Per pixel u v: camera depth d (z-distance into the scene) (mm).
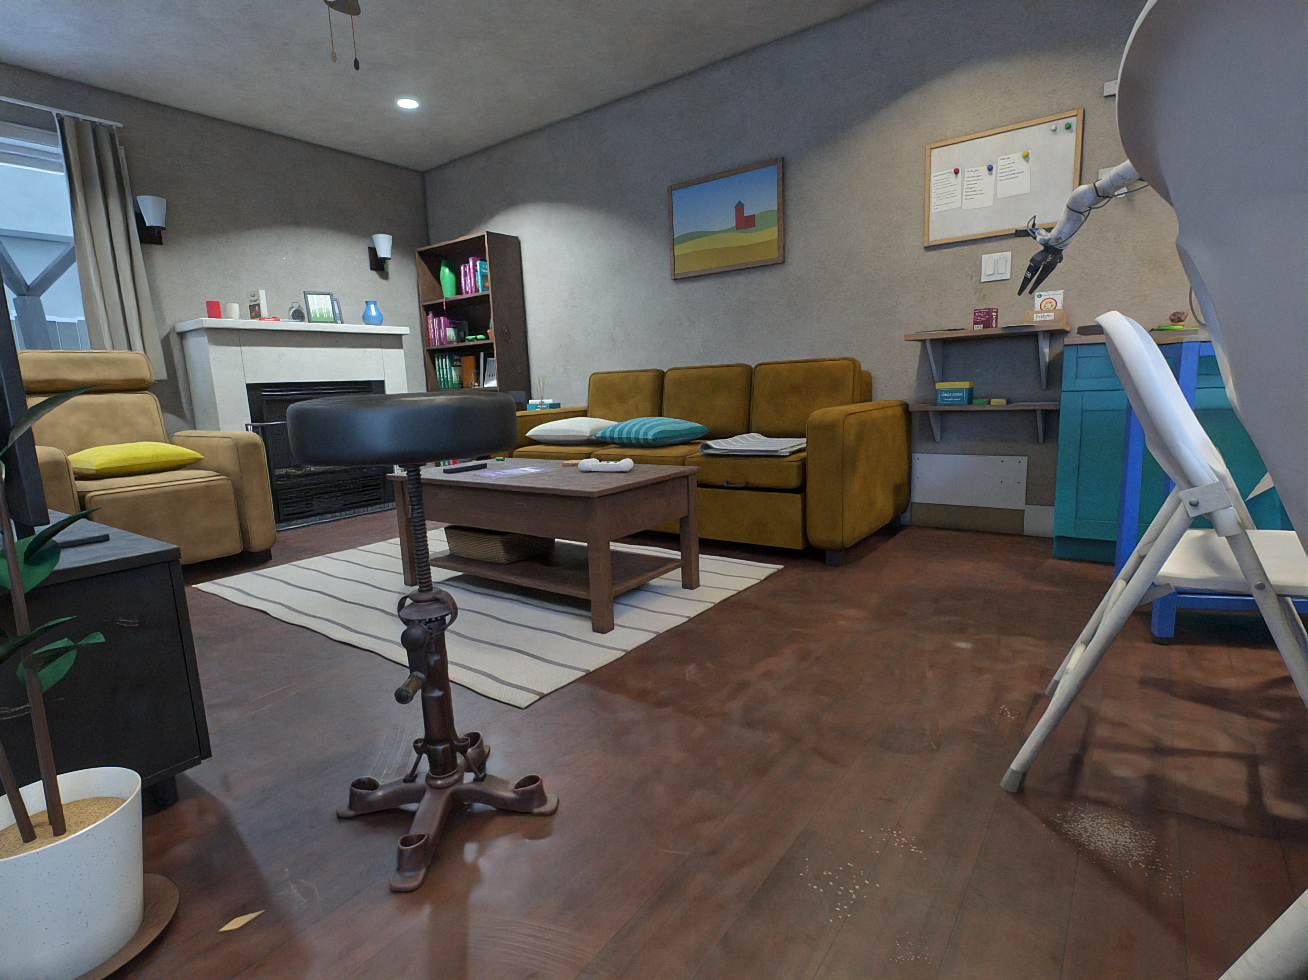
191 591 2721
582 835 1138
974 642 1869
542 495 2115
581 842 1121
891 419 2931
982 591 2294
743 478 2802
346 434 939
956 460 3162
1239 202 143
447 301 4770
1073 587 2294
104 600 1149
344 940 941
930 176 3035
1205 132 150
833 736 1415
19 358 2969
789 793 1228
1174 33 141
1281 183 122
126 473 2846
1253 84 121
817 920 939
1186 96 155
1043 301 2795
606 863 1069
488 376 4786
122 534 1362
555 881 1035
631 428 3264
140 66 3343
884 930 917
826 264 3390
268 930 964
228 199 4071
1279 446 172
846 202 3283
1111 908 937
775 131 3438
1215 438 2277
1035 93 2762
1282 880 974
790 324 3555
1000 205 2890
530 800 1194
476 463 2634
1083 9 2628
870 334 3315
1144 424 1095
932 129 3009
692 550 2412
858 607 2191
